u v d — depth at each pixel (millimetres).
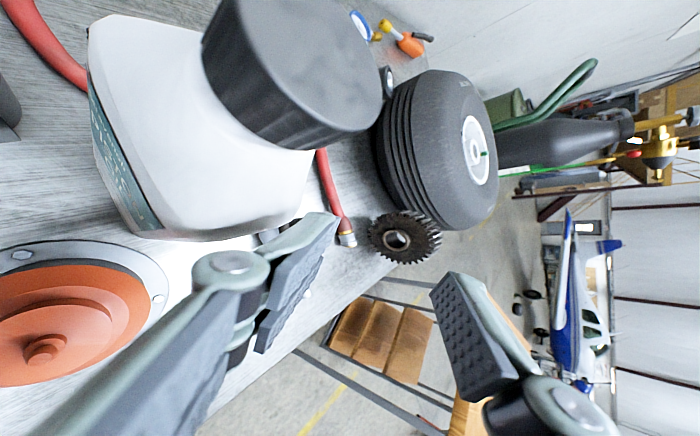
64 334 111
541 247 12563
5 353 100
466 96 422
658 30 1093
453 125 373
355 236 367
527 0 614
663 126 677
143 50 62
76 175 179
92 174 185
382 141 403
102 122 91
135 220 135
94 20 190
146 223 114
